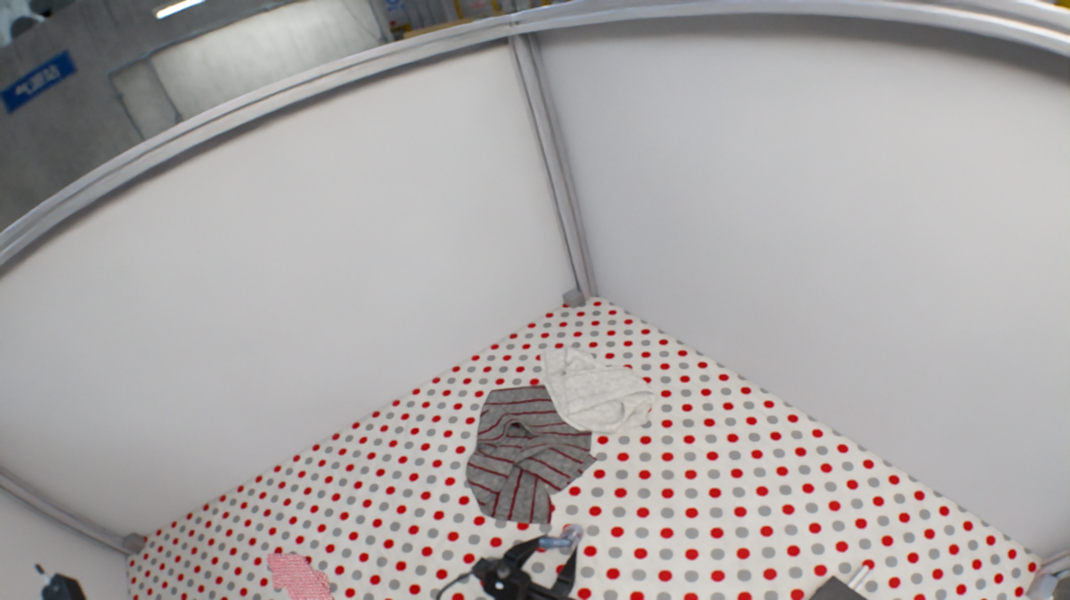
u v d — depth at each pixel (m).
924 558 0.419
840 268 0.490
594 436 0.775
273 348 0.734
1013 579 0.313
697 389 0.806
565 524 0.643
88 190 0.425
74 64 1.735
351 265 0.751
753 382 0.781
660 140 0.621
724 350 0.804
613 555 0.582
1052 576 0.258
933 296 0.393
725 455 0.677
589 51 0.610
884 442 0.559
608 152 0.738
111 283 0.518
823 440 0.643
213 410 0.712
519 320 1.056
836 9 0.278
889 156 0.357
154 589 0.596
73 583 0.220
